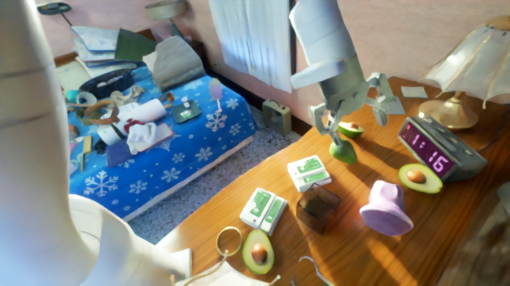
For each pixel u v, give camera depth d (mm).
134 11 2276
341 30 282
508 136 591
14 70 112
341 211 505
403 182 509
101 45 1796
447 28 714
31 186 144
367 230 464
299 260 437
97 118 1362
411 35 808
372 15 879
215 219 540
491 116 657
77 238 195
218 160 1491
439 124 552
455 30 701
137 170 1090
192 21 2466
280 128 1946
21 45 112
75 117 1460
